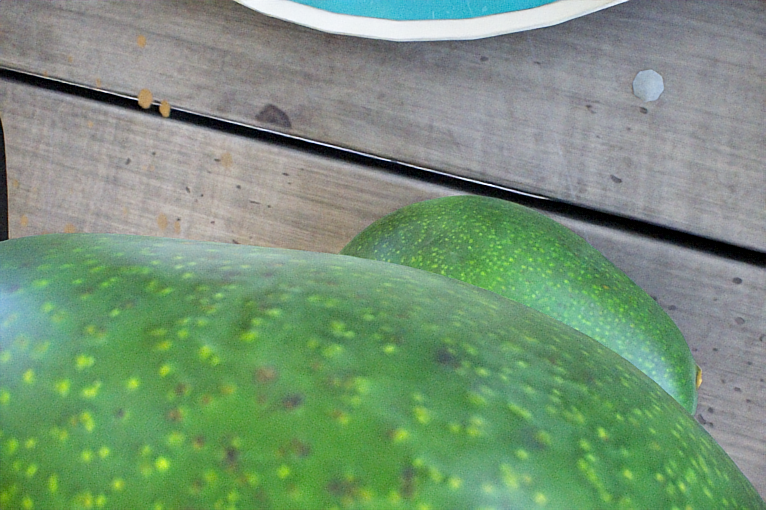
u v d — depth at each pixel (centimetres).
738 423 28.4
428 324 8.5
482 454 7.7
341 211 32.1
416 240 26.2
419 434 7.7
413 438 7.7
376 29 29.0
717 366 28.5
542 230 26.2
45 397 8.4
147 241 9.8
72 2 35.0
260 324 8.4
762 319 28.0
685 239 30.4
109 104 35.0
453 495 7.5
